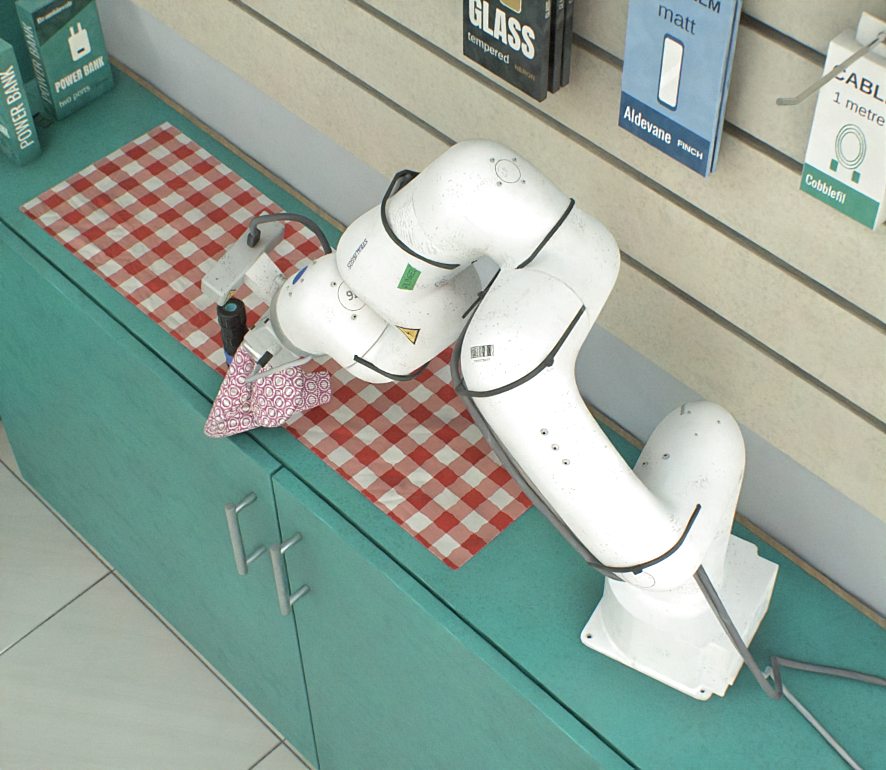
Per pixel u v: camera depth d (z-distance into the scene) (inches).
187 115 75.95
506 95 55.28
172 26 71.11
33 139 73.44
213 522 70.75
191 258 69.49
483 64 51.43
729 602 53.63
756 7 43.81
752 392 53.90
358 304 50.94
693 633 52.88
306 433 62.81
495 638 56.42
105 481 80.64
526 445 43.98
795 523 57.66
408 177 47.96
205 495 69.41
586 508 44.82
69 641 90.03
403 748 68.45
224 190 72.33
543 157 55.36
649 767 52.97
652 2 45.21
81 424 78.02
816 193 44.01
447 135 59.18
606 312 57.83
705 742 53.51
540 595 57.55
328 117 65.13
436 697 61.72
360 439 62.53
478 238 44.80
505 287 43.88
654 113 47.84
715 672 53.74
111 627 90.56
